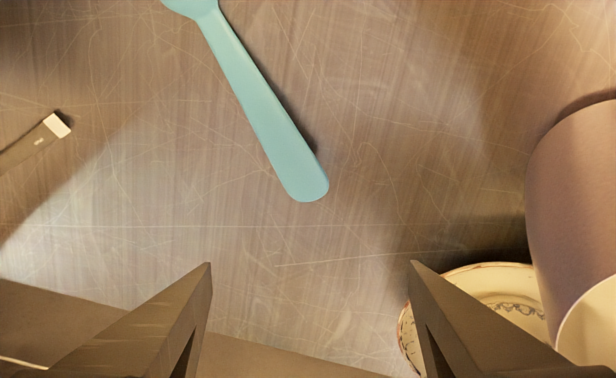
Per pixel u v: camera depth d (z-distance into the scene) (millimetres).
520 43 308
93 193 406
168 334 157
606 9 293
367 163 359
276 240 402
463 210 366
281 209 388
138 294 450
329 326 435
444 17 308
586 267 253
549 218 288
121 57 350
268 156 356
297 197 363
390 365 445
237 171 378
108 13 337
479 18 305
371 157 357
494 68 317
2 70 368
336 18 317
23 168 405
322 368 627
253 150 368
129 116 370
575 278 255
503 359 146
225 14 326
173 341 161
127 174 393
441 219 371
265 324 444
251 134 362
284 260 409
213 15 323
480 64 317
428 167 354
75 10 339
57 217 423
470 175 352
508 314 357
